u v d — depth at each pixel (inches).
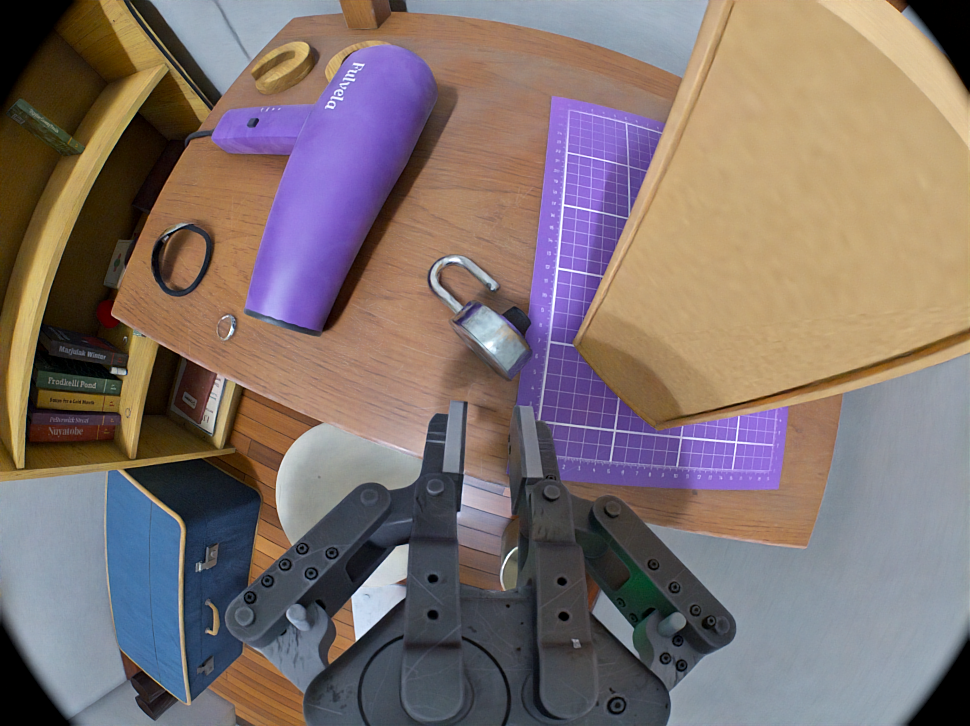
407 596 2.70
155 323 9.02
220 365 8.90
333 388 8.89
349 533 3.32
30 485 13.90
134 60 10.61
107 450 18.94
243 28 12.14
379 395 8.89
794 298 2.53
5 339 9.47
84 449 16.54
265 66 9.72
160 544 21.80
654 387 6.73
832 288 2.07
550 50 10.43
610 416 8.81
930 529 4.40
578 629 2.55
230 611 2.30
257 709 31.60
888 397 7.82
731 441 8.76
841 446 9.70
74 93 9.33
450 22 10.62
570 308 9.11
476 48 10.38
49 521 15.83
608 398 8.86
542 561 3.12
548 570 3.05
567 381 8.89
